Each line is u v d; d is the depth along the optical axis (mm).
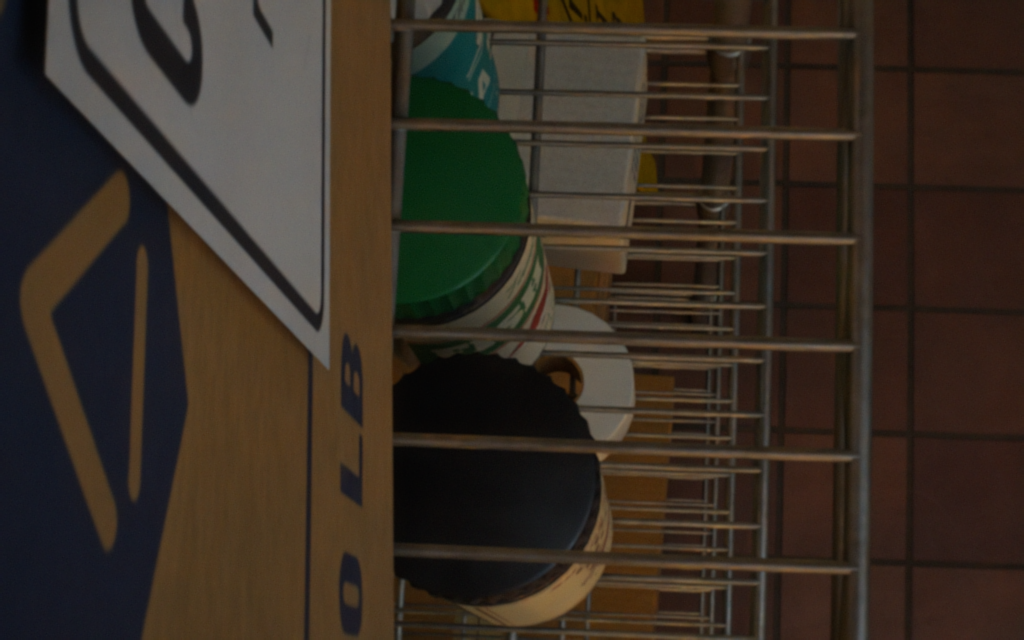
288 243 270
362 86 374
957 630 2105
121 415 194
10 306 161
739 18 1205
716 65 1291
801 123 2255
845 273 436
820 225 2224
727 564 396
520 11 1800
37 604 166
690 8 2299
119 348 194
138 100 191
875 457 2157
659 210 2244
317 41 301
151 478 205
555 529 603
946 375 2172
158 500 207
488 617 716
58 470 173
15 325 162
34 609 165
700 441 2178
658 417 1775
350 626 337
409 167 634
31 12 168
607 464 807
